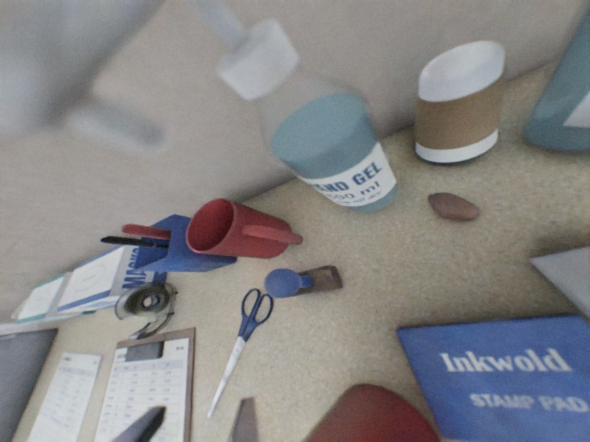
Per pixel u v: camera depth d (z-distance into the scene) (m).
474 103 0.137
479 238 0.170
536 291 0.142
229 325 0.264
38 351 0.501
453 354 0.140
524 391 0.119
